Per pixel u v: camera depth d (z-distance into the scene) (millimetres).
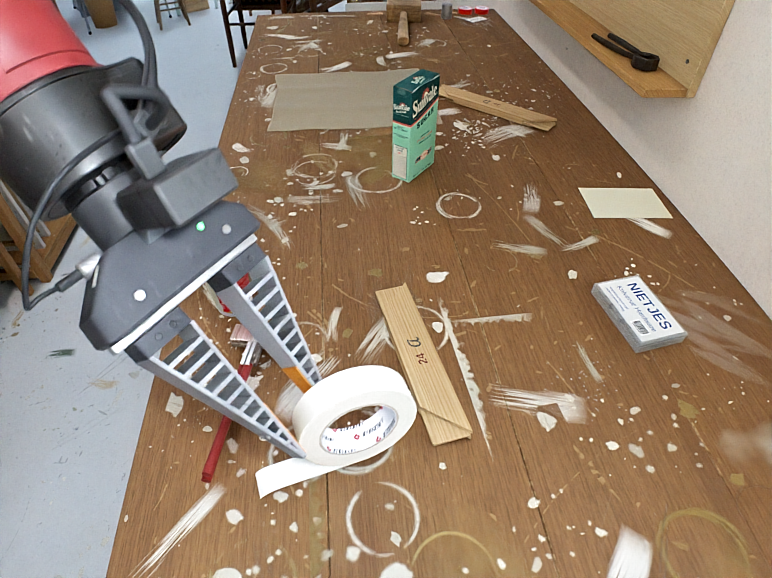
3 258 1736
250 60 1324
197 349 305
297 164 932
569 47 1190
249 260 320
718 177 742
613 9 952
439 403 542
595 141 1006
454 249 756
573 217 817
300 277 710
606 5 975
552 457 515
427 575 434
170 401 561
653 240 775
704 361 604
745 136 681
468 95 1117
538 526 464
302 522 467
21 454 1414
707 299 682
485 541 455
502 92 1175
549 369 596
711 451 516
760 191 663
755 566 431
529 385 580
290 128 1034
